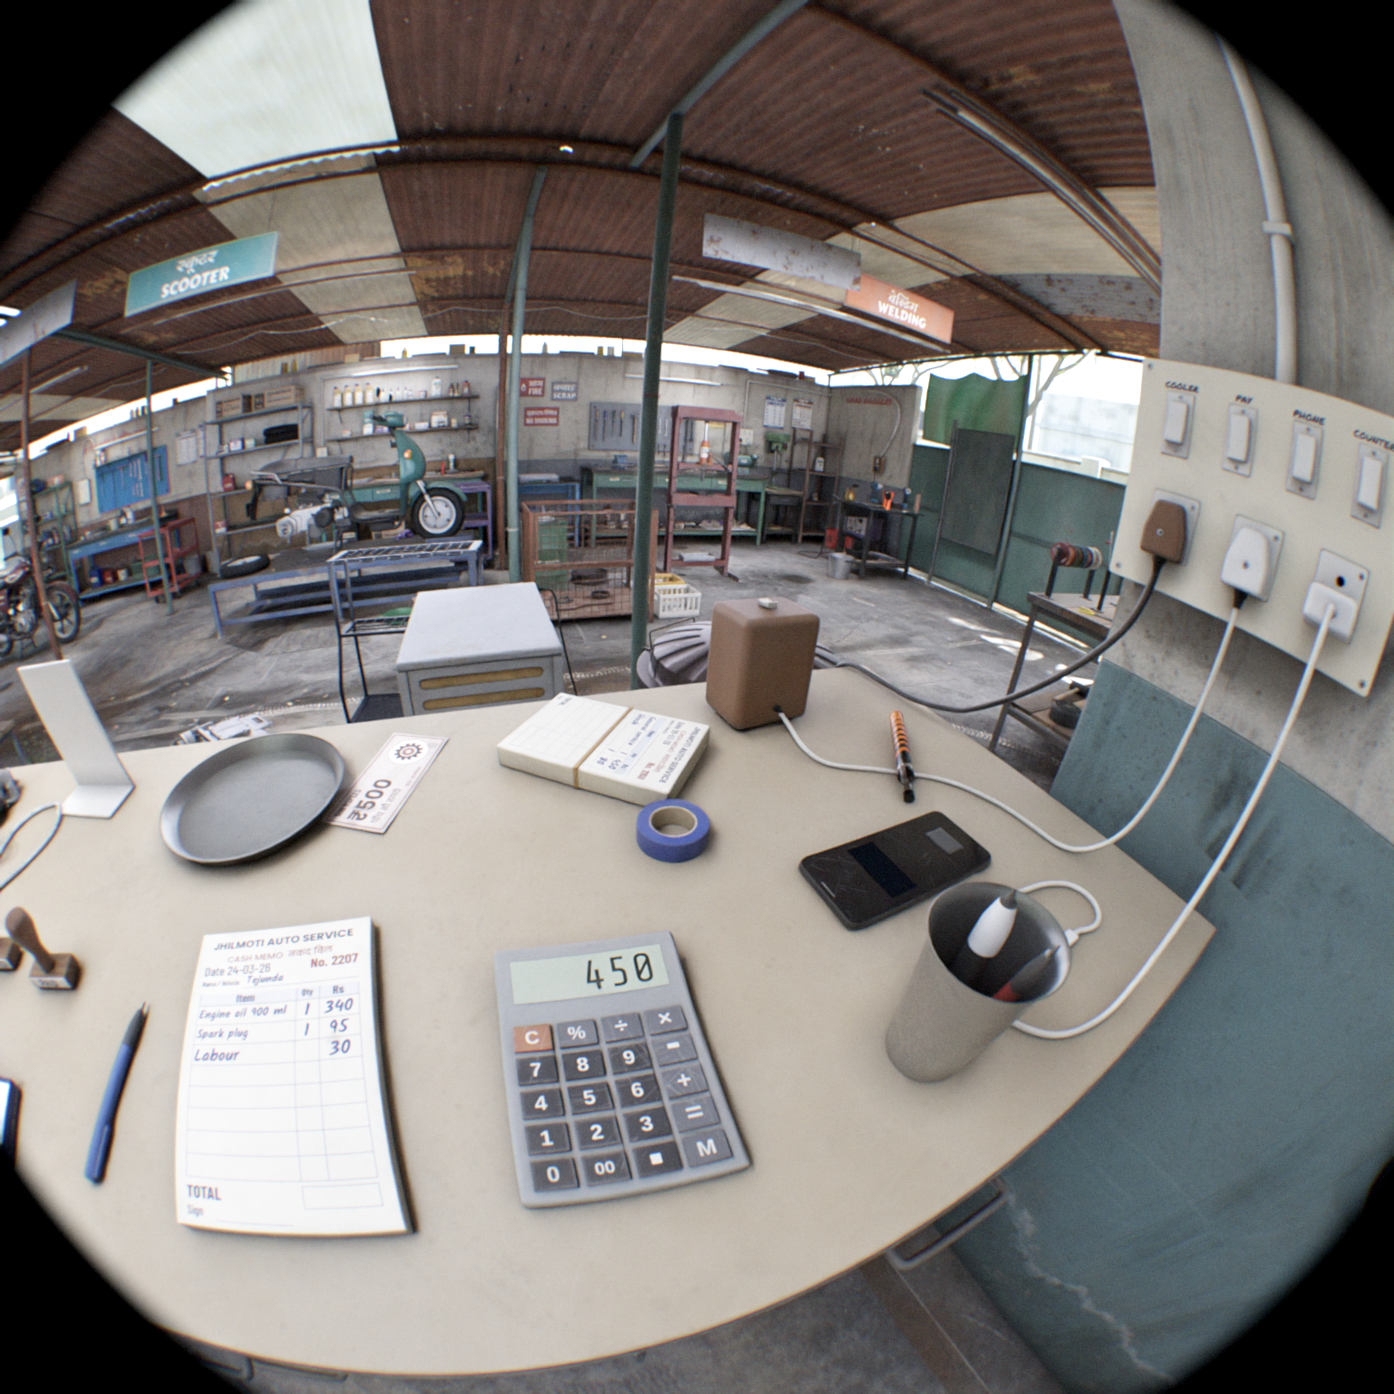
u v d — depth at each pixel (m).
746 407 6.188
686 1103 0.213
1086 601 2.083
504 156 1.523
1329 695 0.227
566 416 5.475
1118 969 0.287
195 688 2.243
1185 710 0.365
